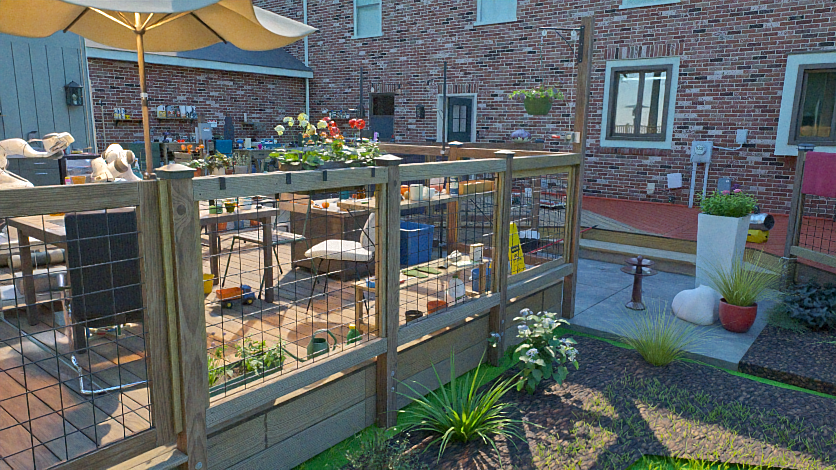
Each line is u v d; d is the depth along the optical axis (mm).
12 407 2878
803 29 9109
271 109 15697
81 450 2512
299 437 3094
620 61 10940
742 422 3630
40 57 8090
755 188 9796
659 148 10710
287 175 2681
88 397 2985
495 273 4323
